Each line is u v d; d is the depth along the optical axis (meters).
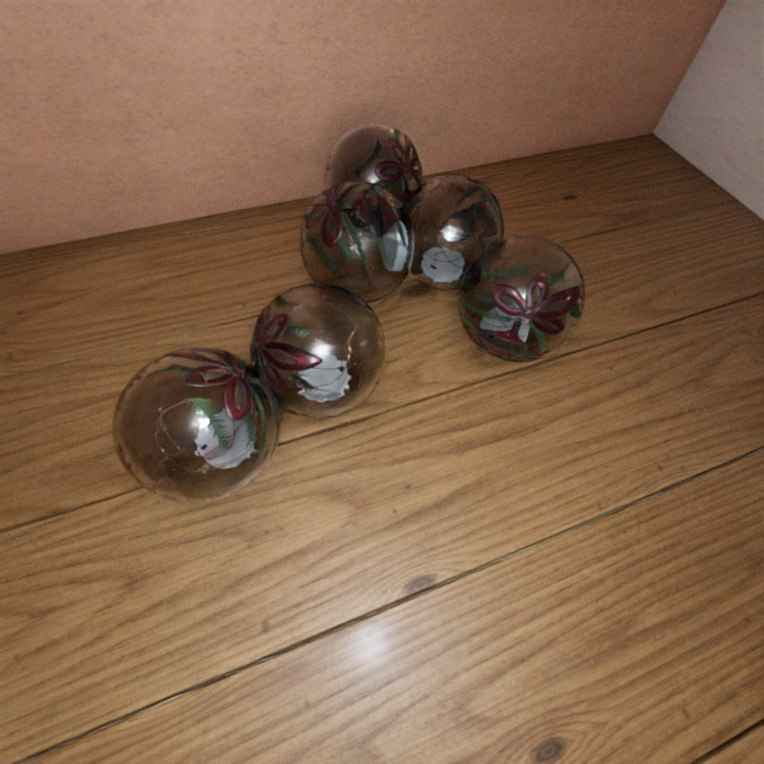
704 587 0.420
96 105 0.519
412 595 0.413
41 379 0.511
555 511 0.453
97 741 0.339
